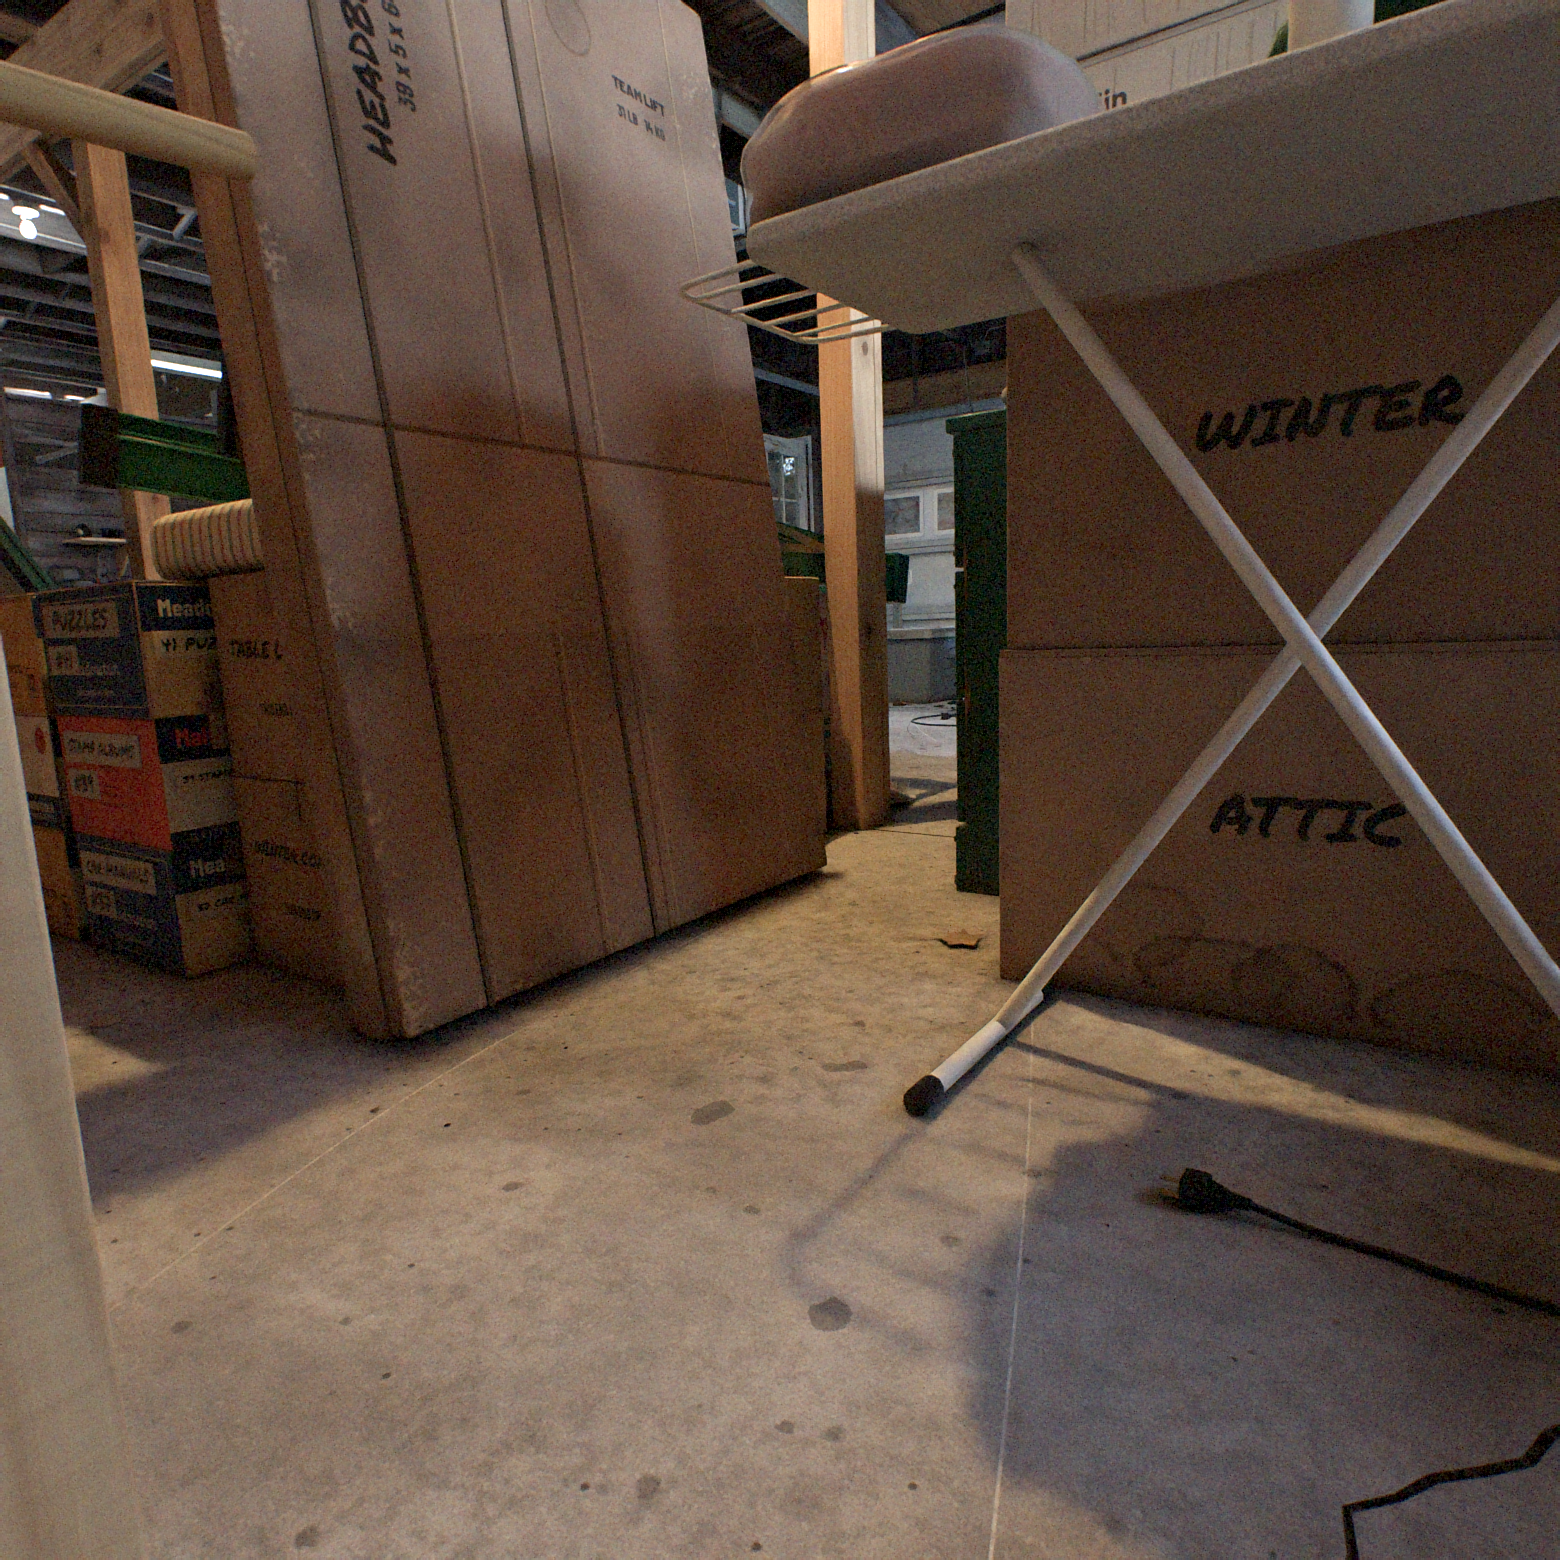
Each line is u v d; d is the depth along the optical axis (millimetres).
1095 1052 1144
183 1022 1346
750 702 1831
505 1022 1301
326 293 1199
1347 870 1124
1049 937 1339
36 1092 307
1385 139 783
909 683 5974
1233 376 1118
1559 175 863
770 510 1930
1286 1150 924
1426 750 1064
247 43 1142
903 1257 791
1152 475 1182
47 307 7833
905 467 8169
